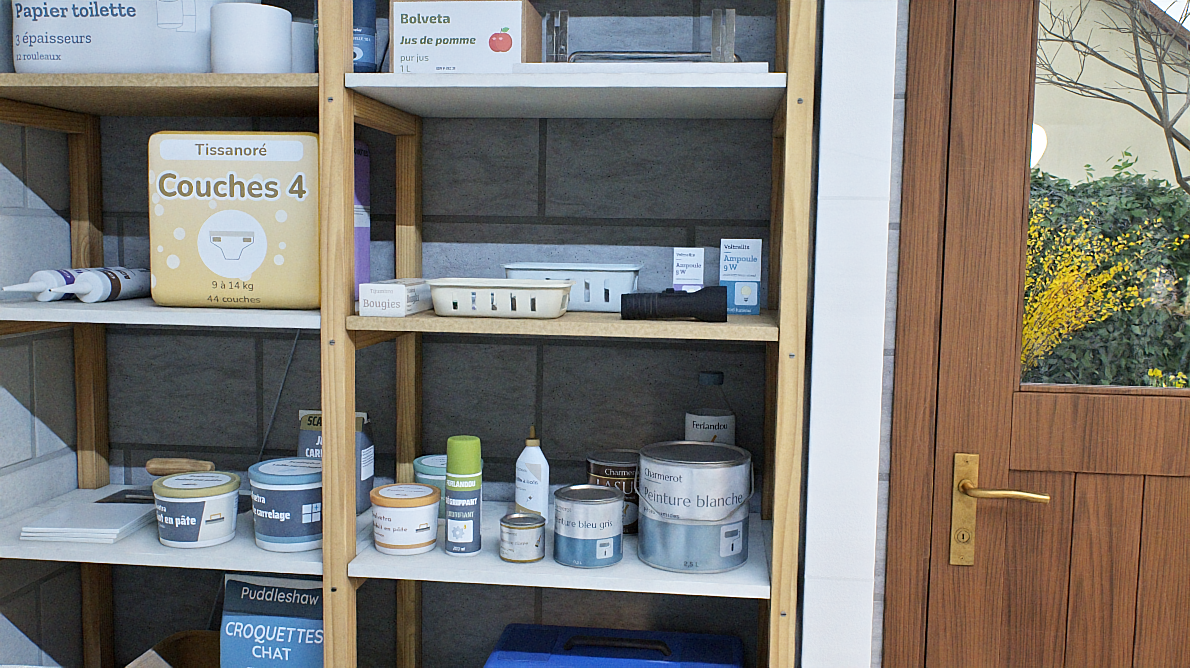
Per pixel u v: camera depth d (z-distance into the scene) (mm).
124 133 1871
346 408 1469
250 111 1749
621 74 1383
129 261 1891
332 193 1436
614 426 1819
